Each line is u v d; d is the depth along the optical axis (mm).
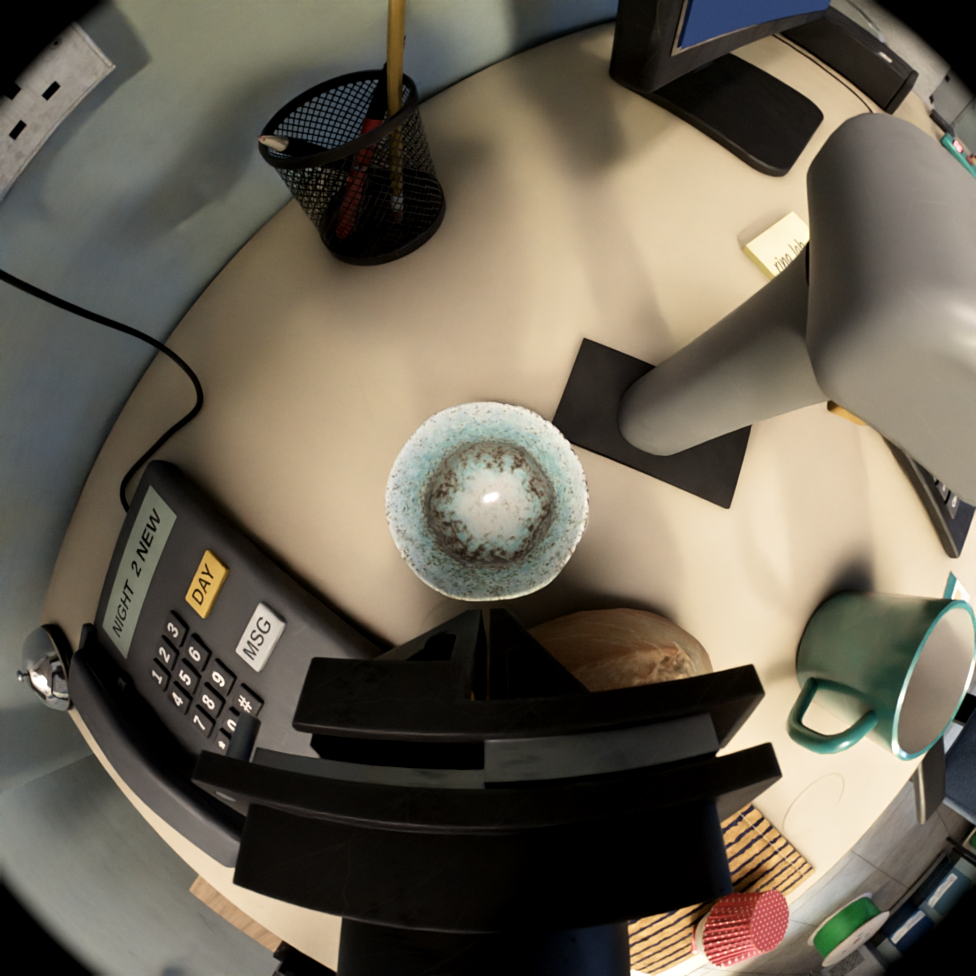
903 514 193
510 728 64
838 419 203
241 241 253
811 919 697
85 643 188
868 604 155
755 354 94
